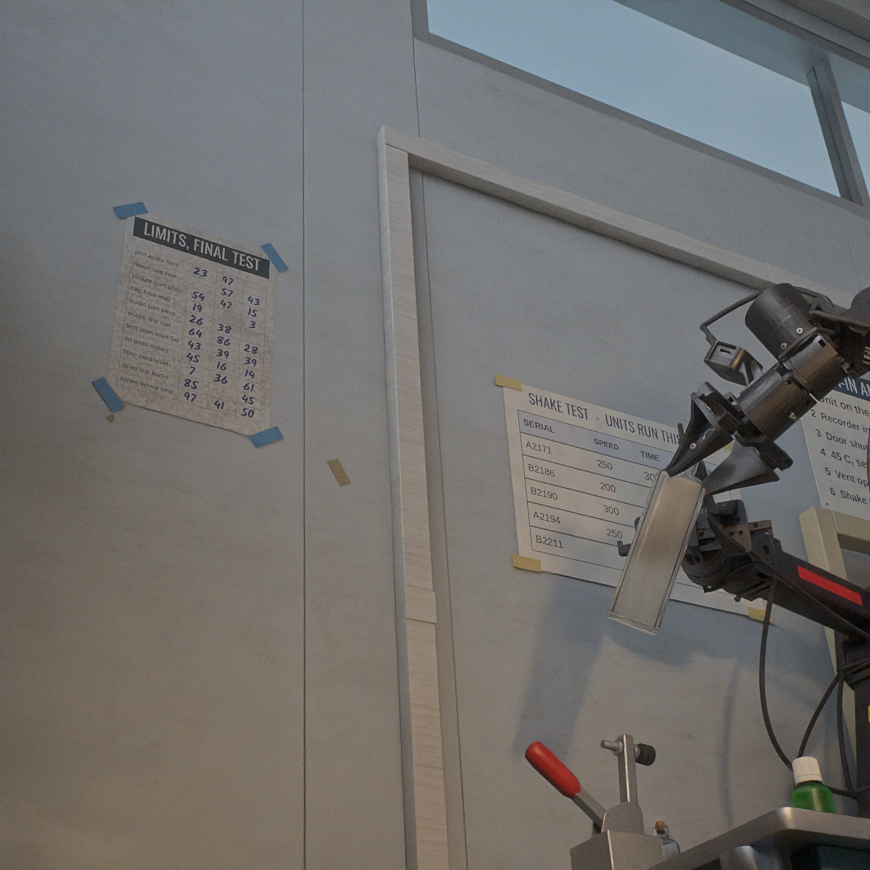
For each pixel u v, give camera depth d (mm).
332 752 1515
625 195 2335
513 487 1853
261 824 1431
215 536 1582
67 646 1425
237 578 1568
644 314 2194
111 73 1877
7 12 1838
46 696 1387
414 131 2140
